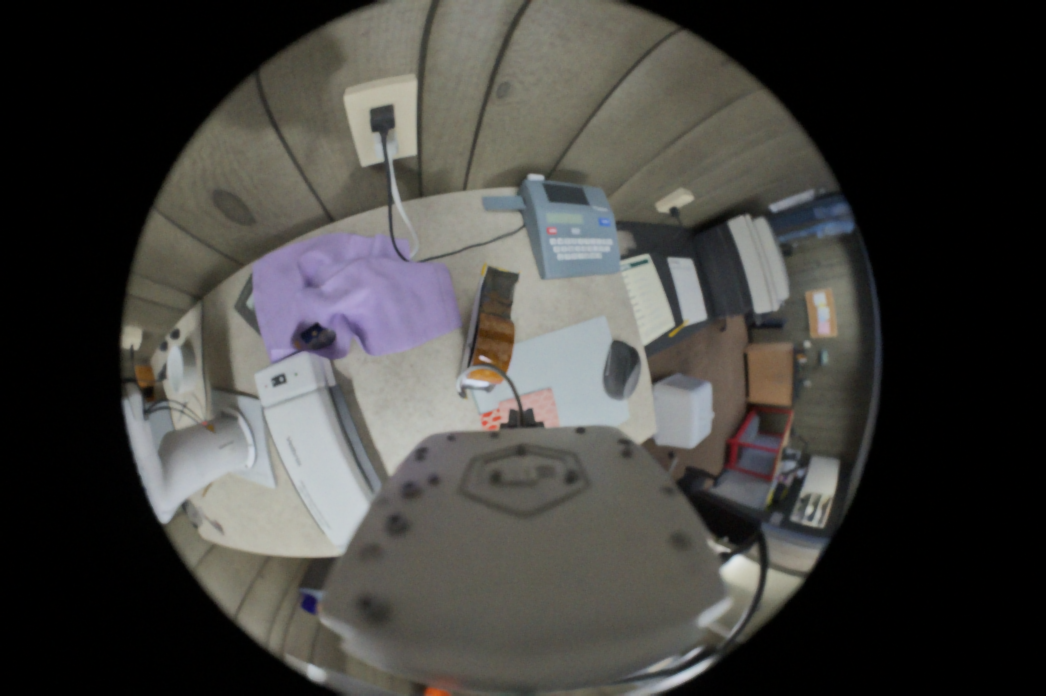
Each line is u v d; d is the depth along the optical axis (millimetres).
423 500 54
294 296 257
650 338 670
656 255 702
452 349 355
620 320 441
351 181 236
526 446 86
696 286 773
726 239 615
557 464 72
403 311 322
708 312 795
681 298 732
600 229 375
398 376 333
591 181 410
